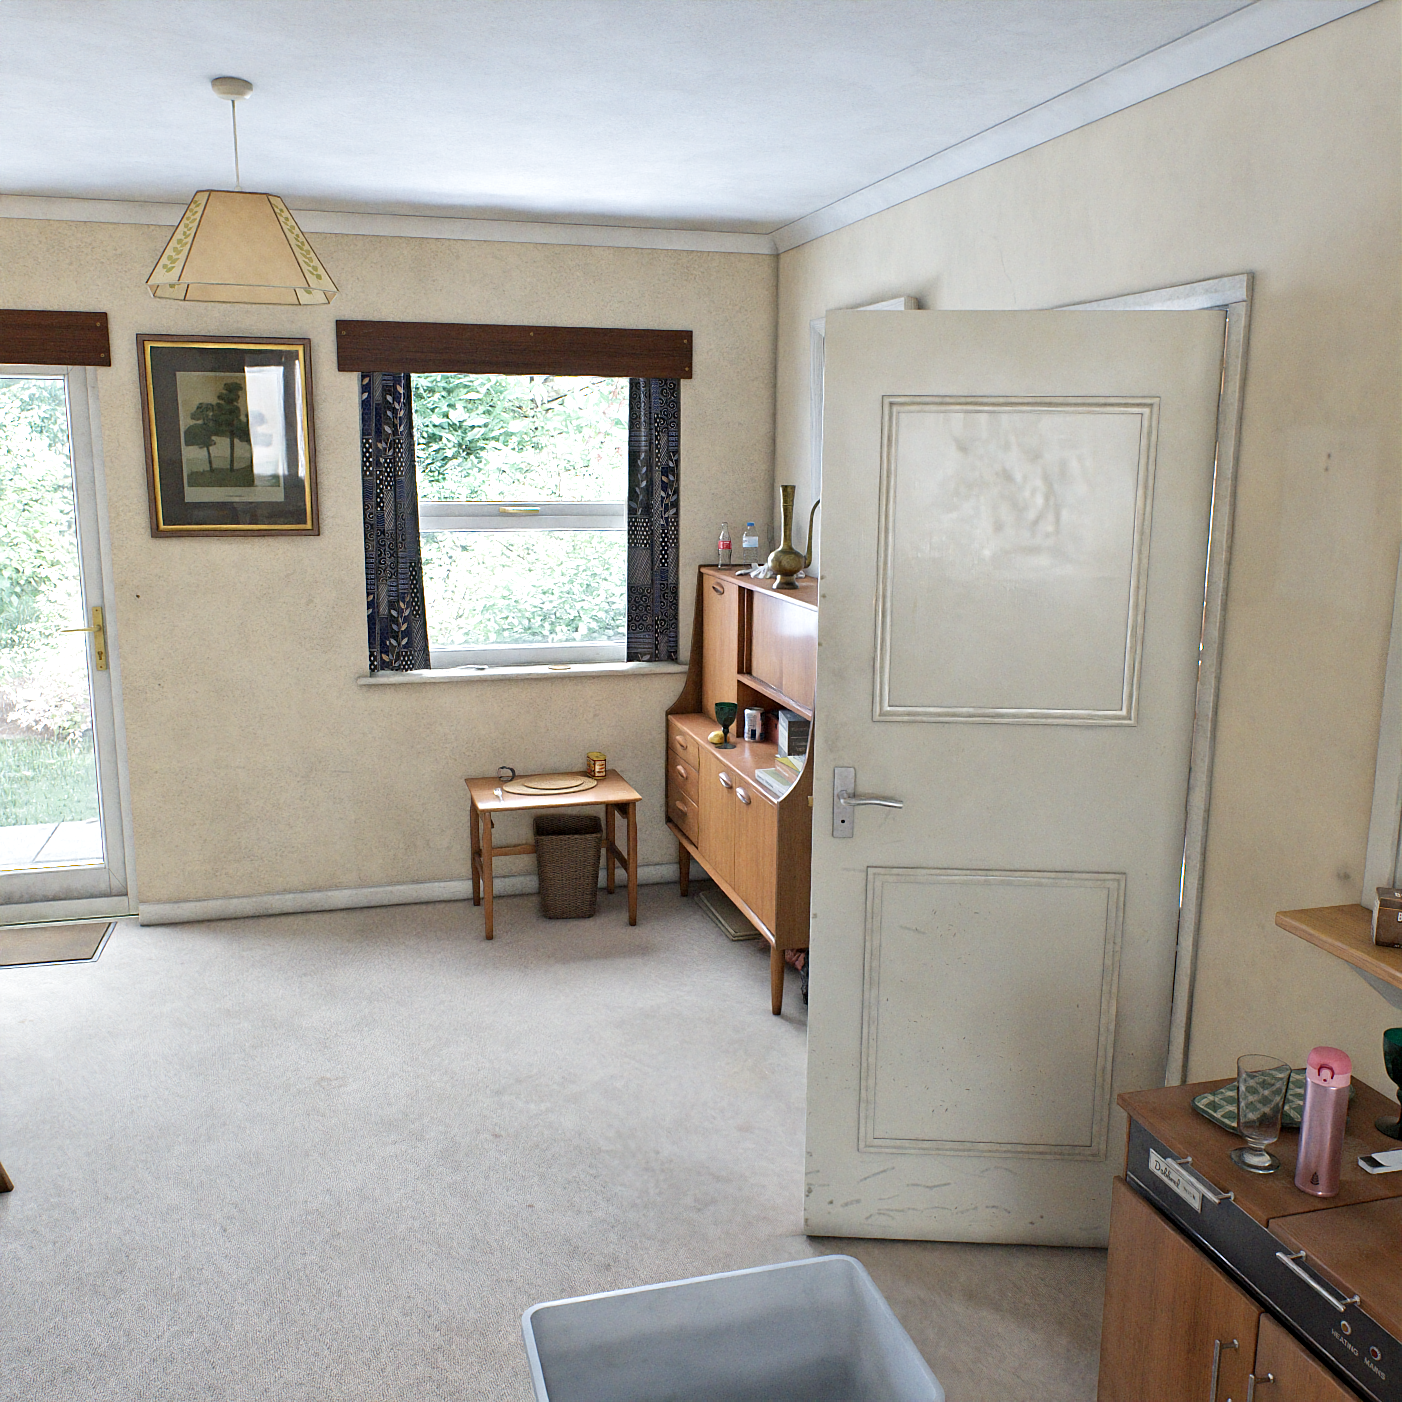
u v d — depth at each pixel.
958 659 2.665
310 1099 3.537
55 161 3.710
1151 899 2.735
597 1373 2.233
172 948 4.584
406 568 4.832
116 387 4.451
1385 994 2.136
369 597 4.823
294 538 4.695
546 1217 3.005
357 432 4.685
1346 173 2.205
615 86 2.891
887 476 2.600
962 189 3.522
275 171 3.824
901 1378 2.120
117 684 4.750
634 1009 4.116
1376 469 2.171
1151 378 2.539
